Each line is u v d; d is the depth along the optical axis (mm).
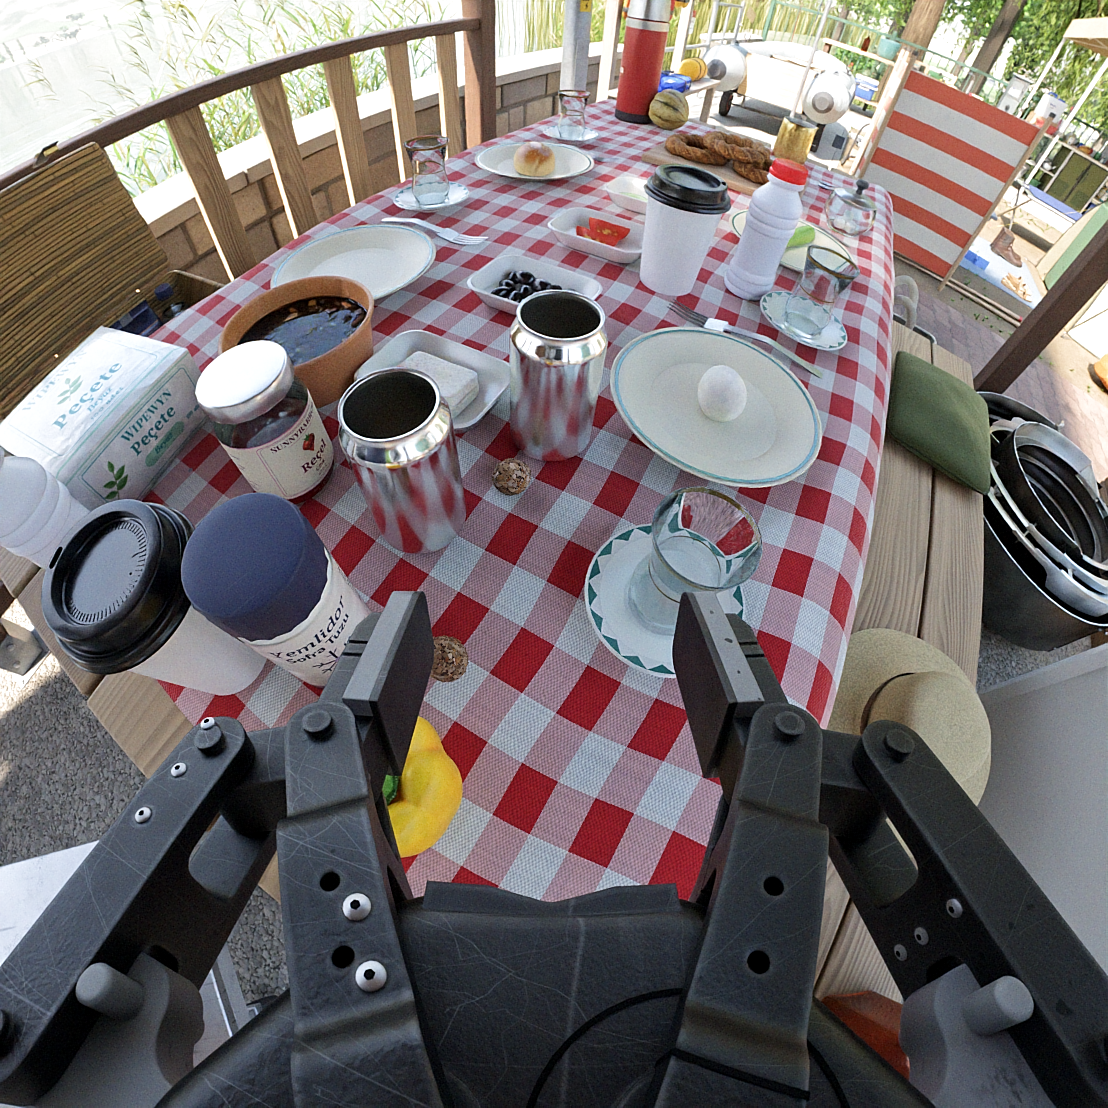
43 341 596
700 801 265
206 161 847
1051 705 607
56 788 827
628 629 312
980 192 1629
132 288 697
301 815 54
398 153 1350
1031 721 646
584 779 276
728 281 525
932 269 2068
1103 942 441
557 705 298
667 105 815
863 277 583
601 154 757
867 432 423
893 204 1953
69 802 817
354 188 1280
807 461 374
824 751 70
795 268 538
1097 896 469
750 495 380
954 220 1813
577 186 666
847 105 2602
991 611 1031
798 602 325
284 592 179
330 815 53
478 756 280
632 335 473
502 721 291
